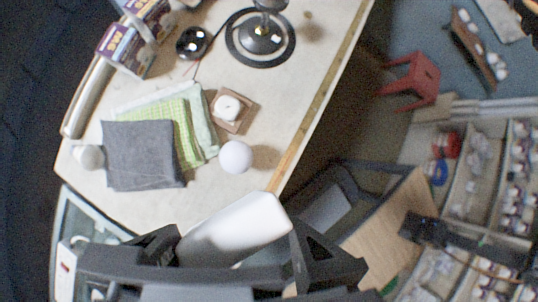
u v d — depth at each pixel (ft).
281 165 1.437
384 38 3.946
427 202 2.161
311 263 0.309
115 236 2.259
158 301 0.182
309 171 4.572
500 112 2.557
